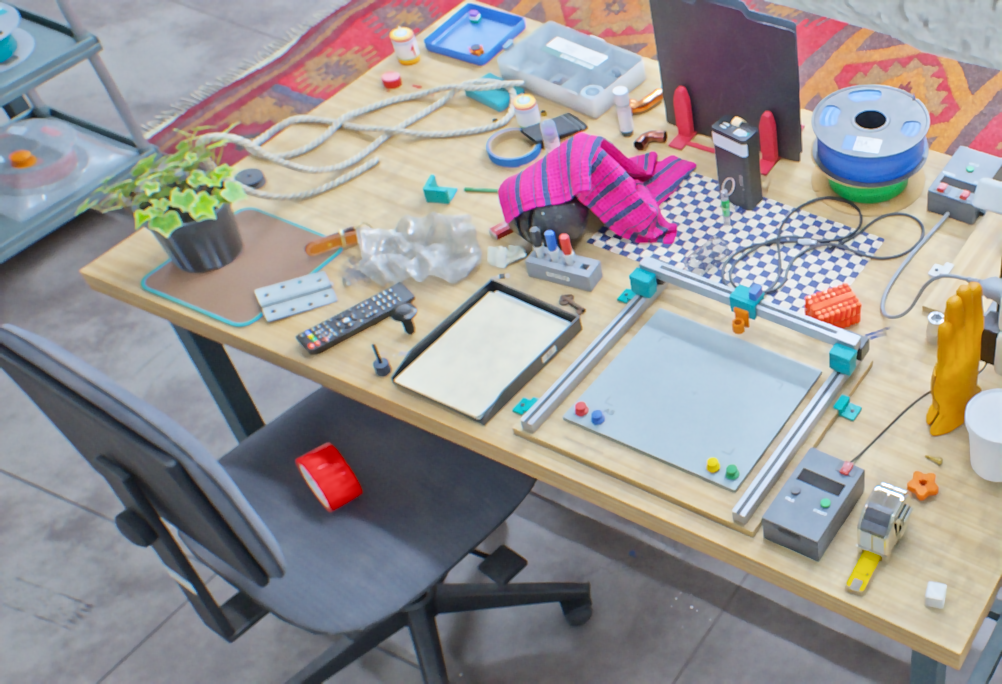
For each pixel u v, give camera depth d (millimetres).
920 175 2309
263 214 2229
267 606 2052
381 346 2025
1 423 2897
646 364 1973
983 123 3627
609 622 2539
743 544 1769
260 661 2497
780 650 2495
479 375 1962
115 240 3292
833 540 1773
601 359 1989
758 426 1888
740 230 2211
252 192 2197
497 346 2003
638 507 1812
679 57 2283
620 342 2014
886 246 2184
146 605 2584
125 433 1675
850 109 2233
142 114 3636
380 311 2052
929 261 2158
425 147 2363
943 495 1825
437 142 2373
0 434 2877
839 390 1941
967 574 1736
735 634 2519
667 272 2028
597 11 4008
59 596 2603
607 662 2481
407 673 2473
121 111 3182
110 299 3152
